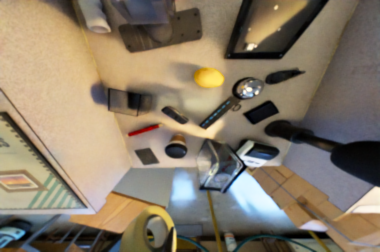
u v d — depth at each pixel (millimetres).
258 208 2122
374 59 198
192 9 215
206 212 2207
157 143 374
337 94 249
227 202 2043
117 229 948
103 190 279
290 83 284
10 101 138
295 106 311
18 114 145
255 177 1439
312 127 302
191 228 2507
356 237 685
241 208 2129
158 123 340
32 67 159
